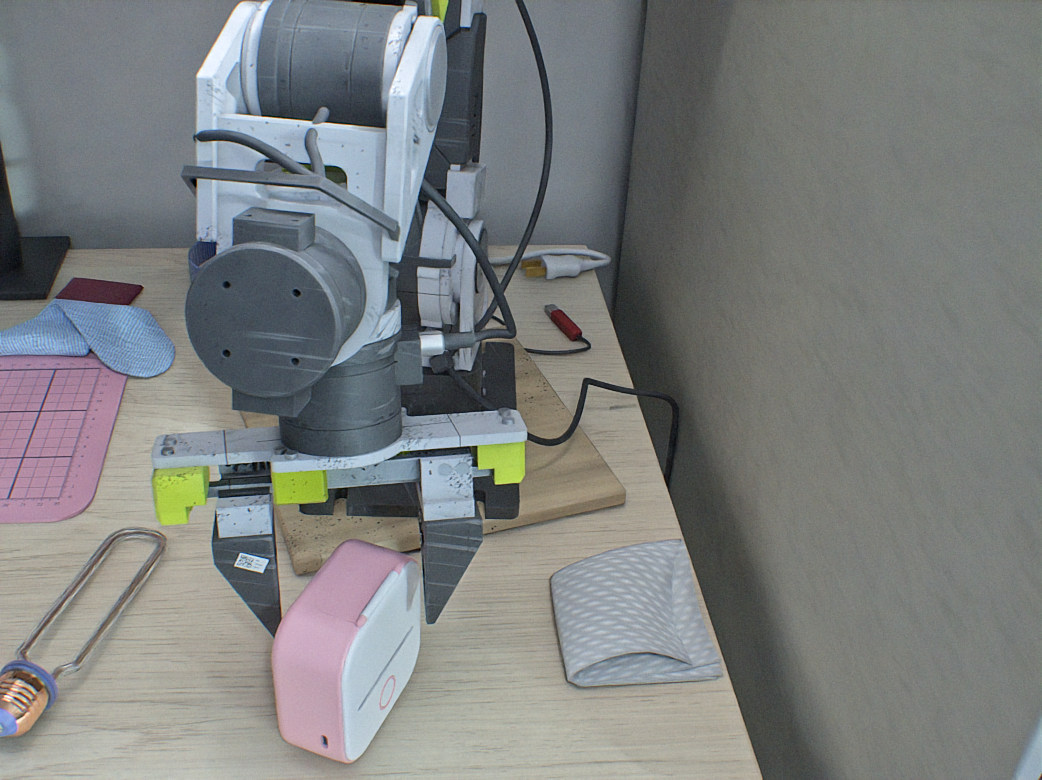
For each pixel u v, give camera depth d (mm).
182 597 650
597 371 861
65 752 559
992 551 412
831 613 564
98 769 553
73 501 706
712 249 753
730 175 711
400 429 532
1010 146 394
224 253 417
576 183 1014
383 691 571
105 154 949
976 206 418
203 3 892
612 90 971
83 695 589
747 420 689
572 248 984
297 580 666
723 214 727
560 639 630
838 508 553
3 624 624
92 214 976
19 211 966
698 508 798
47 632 622
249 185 454
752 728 688
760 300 661
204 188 452
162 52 909
